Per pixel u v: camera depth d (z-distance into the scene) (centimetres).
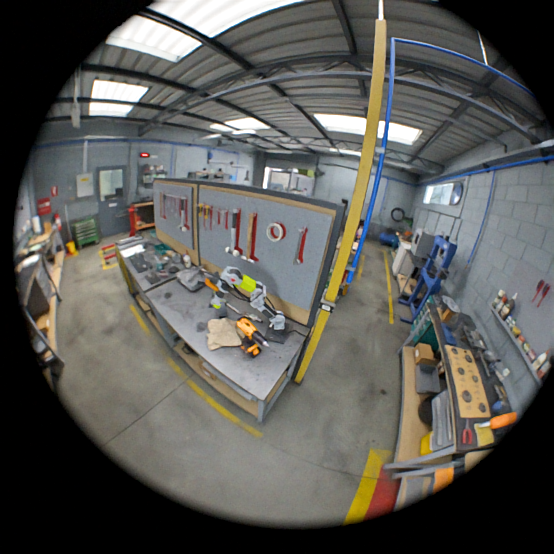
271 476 51.9
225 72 148.4
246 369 74.8
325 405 120.7
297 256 93.1
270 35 83.2
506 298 77.5
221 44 89.0
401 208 635.3
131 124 270.3
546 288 34.2
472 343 90.4
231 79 150.8
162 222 170.5
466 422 32.4
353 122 312.4
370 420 102.5
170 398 91.5
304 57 118.6
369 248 603.3
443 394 65.8
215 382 111.4
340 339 207.8
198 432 73.2
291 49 105.2
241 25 66.4
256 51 111.3
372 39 69.9
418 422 79.6
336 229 87.0
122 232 365.9
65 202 170.3
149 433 52.0
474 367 68.1
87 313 116.9
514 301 66.7
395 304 296.1
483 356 75.0
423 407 93.1
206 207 115.9
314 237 91.3
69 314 94.4
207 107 276.2
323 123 350.1
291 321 115.8
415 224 504.2
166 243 182.2
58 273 116.0
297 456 71.2
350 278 91.5
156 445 45.7
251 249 113.0
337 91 184.7
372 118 62.1
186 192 132.1
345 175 702.1
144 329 147.7
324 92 195.6
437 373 121.5
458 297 172.4
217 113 314.5
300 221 92.3
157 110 237.0
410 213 618.7
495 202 121.6
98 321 119.2
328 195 758.9
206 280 79.1
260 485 43.0
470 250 171.8
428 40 43.9
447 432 36.7
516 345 49.3
